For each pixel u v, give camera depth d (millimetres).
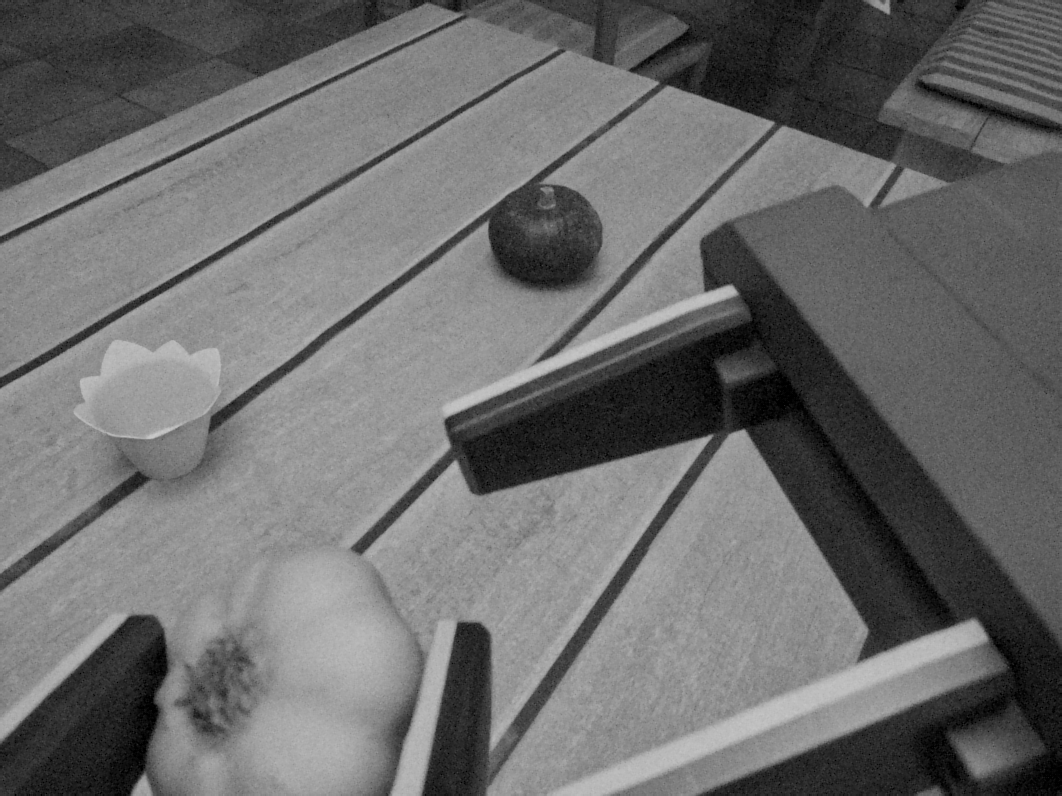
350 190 636
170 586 390
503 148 699
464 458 167
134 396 438
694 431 179
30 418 454
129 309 522
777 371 162
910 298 139
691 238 628
